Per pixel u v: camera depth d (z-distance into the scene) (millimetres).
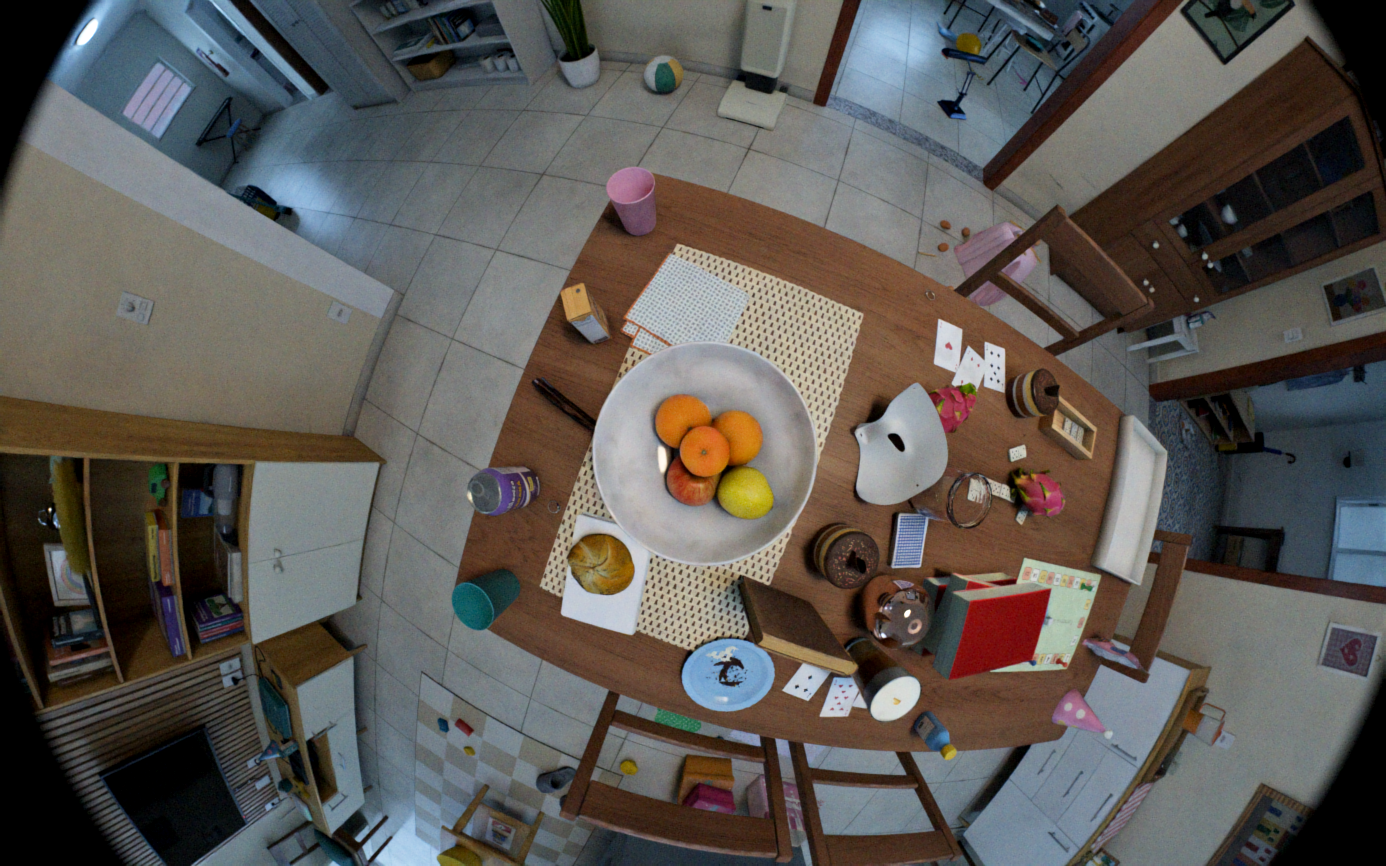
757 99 1405
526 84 1541
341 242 1444
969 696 481
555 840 1046
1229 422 987
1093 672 464
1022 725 460
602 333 527
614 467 481
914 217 1410
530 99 1522
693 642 507
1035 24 886
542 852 1024
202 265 395
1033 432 541
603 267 578
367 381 1321
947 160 1460
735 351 469
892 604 424
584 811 353
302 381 953
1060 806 543
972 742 463
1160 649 690
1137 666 321
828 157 1446
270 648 705
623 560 468
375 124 1573
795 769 596
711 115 1479
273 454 723
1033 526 520
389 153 1517
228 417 624
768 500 441
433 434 1310
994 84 1587
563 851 1032
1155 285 886
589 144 1463
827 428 545
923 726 452
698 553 452
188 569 409
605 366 558
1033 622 373
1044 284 1379
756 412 513
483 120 1513
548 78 1544
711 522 493
